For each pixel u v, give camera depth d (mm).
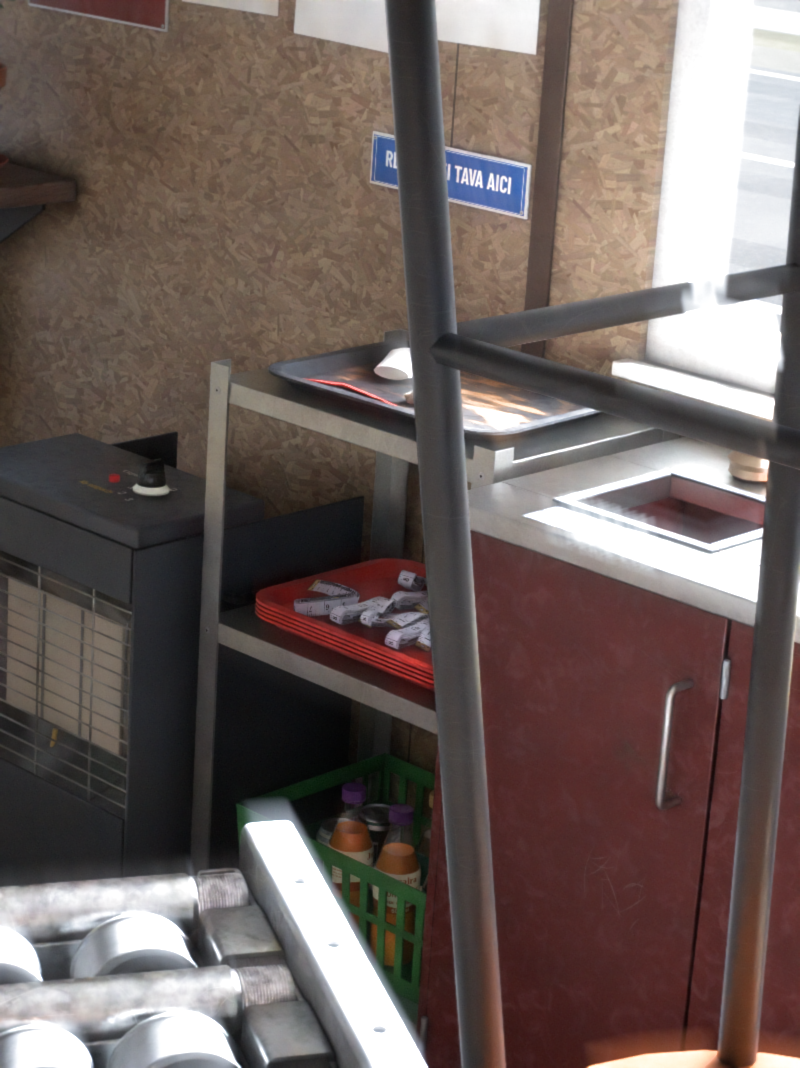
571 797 2947
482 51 3466
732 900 1403
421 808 3732
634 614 2831
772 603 1365
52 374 4251
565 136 3392
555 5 3356
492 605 2980
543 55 3393
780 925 2765
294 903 2189
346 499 3811
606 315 1218
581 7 3334
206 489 3438
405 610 3505
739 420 1025
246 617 3502
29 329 4273
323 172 3721
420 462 1154
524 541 2892
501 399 3360
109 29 3994
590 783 2923
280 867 2246
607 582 2850
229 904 2258
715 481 3102
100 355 4154
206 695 3516
